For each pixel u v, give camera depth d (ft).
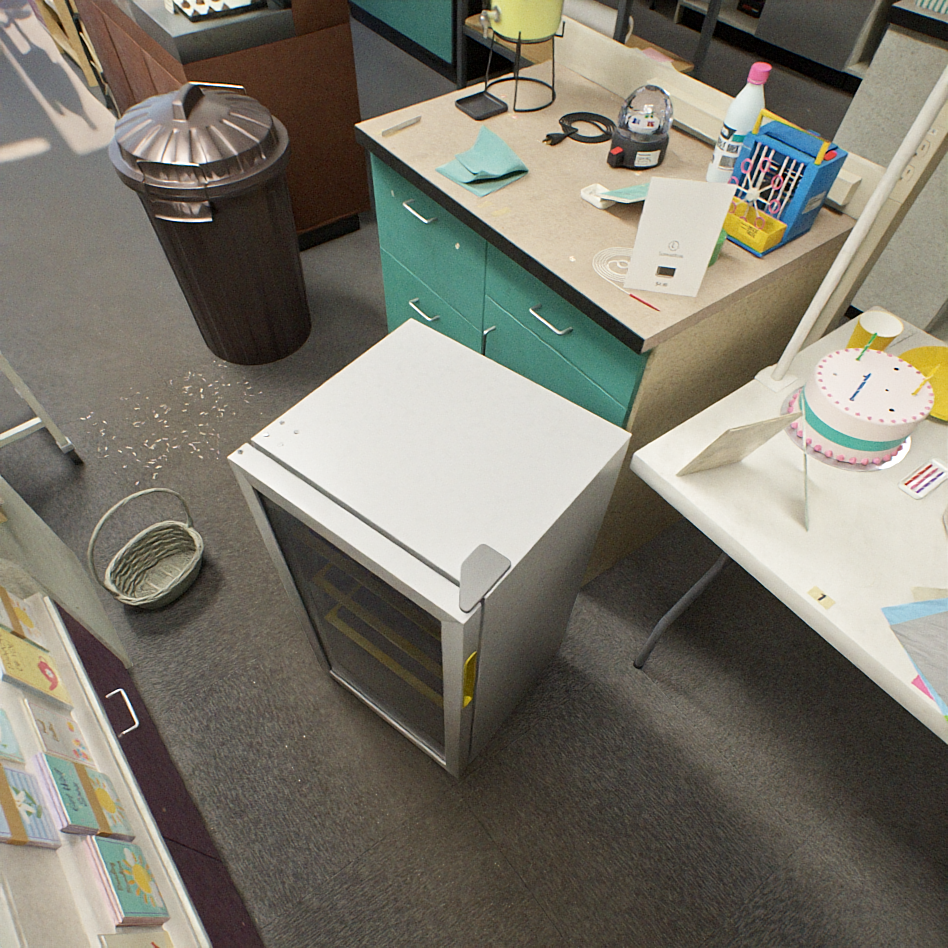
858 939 4.586
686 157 4.598
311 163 8.201
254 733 5.346
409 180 4.596
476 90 5.142
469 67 11.793
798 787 5.142
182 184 5.846
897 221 4.167
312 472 3.191
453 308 5.204
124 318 8.222
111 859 3.082
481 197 4.293
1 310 8.270
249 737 5.328
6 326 8.105
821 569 3.359
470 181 4.387
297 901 4.681
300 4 6.992
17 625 3.829
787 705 5.510
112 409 7.351
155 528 5.998
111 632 5.638
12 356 7.811
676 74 4.656
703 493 3.626
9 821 2.782
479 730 4.627
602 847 4.892
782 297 4.237
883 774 5.204
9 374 5.854
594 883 4.759
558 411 3.431
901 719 5.452
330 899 4.690
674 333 3.687
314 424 3.367
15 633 3.760
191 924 3.310
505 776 5.174
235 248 6.475
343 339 8.035
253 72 7.148
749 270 3.880
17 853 2.755
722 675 5.654
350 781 5.144
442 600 2.807
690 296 3.740
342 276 8.740
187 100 5.887
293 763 5.216
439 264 5.020
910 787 5.152
